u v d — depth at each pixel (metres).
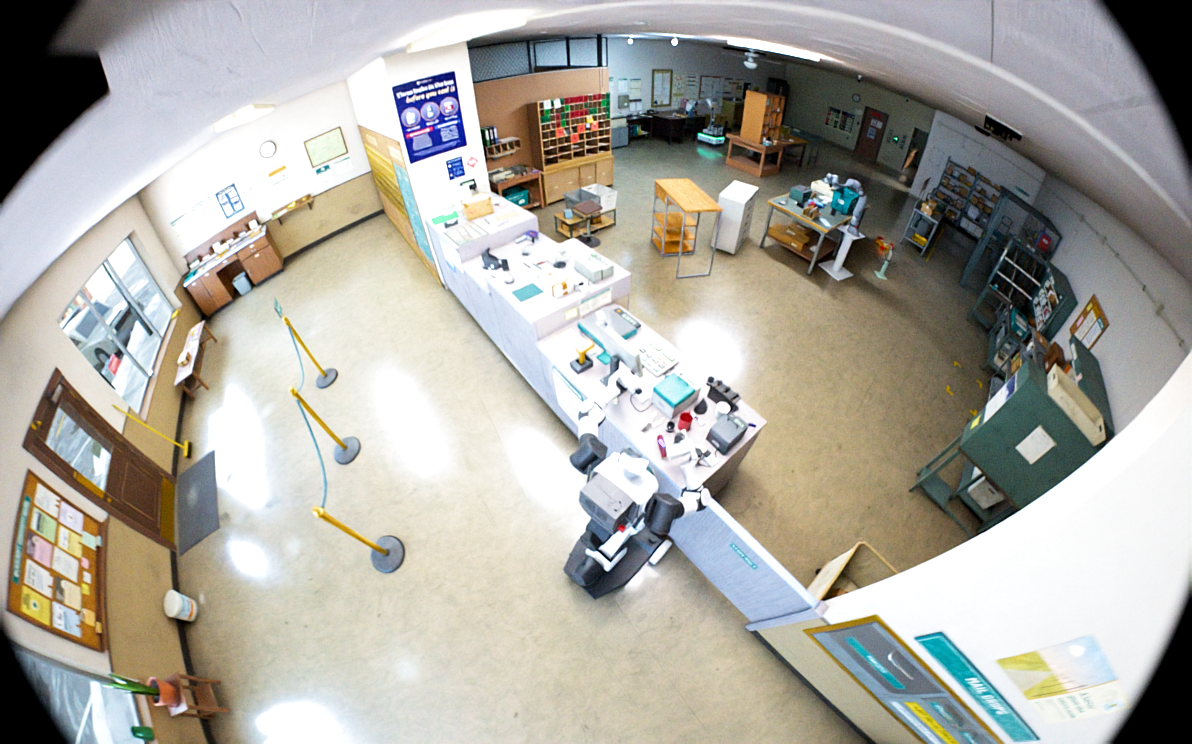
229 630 1.825
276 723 1.403
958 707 0.643
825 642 1.373
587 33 4.543
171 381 3.347
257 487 2.808
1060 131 0.452
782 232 4.871
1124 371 0.849
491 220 3.641
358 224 6.598
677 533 2.316
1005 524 0.552
